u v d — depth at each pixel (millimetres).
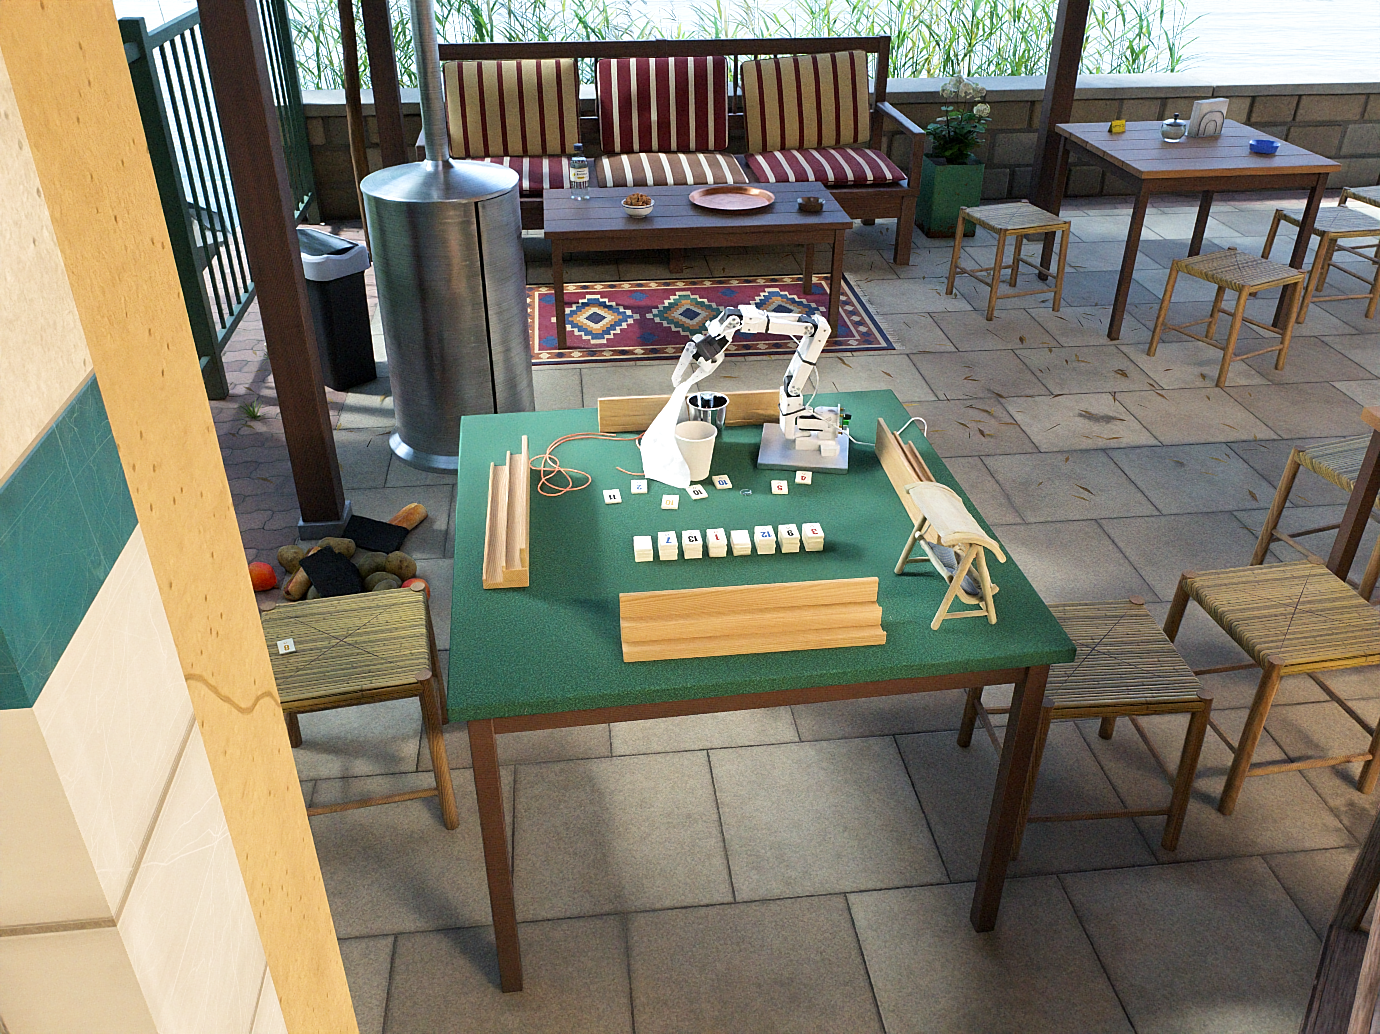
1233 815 2219
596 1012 1847
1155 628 2142
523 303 3326
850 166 4915
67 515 346
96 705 359
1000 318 4481
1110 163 4219
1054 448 3537
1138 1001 1866
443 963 1926
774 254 5153
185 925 425
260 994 513
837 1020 1835
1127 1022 1833
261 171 2578
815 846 2149
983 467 3431
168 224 3515
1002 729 2430
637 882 2075
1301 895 2052
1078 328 4392
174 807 421
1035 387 3925
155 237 435
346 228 5479
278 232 2652
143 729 396
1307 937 1974
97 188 383
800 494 2014
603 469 2092
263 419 3702
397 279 3136
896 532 1906
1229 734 2418
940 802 2247
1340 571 2476
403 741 2395
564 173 4824
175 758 425
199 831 446
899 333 4345
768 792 2270
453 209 3017
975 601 1671
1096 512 3205
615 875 2089
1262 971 1915
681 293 4700
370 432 3624
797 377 2045
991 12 6941
